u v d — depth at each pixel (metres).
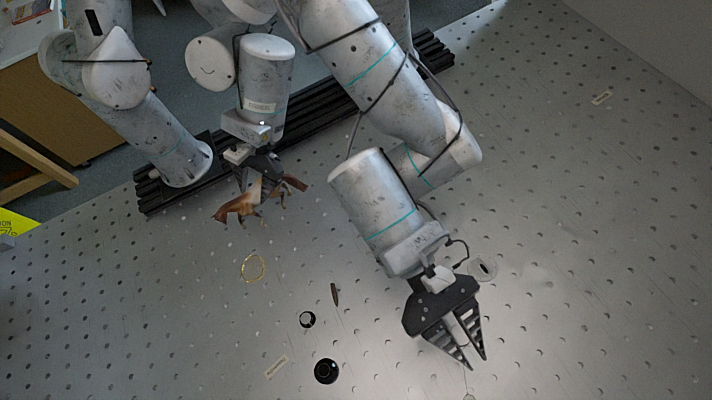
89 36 0.688
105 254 1.064
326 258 0.932
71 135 2.096
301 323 0.850
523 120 1.013
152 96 0.893
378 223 0.566
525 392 0.724
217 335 0.892
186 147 1.008
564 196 0.895
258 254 0.972
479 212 0.913
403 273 0.568
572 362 0.732
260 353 0.853
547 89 1.045
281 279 0.928
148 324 0.938
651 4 0.943
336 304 0.864
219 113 2.323
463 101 1.081
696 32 0.879
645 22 0.978
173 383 0.858
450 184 0.963
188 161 1.028
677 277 0.767
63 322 0.986
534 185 0.919
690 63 0.923
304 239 0.968
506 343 0.769
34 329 0.993
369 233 0.579
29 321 1.007
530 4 1.221
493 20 1.211
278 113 0.749
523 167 0.947
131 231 1.085
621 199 0.863
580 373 0.721
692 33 0.887
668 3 0.905
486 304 0.812
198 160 1.053
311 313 0.866
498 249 0.862
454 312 0.606
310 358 0.827
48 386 0.911
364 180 0.564
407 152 0.631
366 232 0.582
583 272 0.805
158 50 2.757
